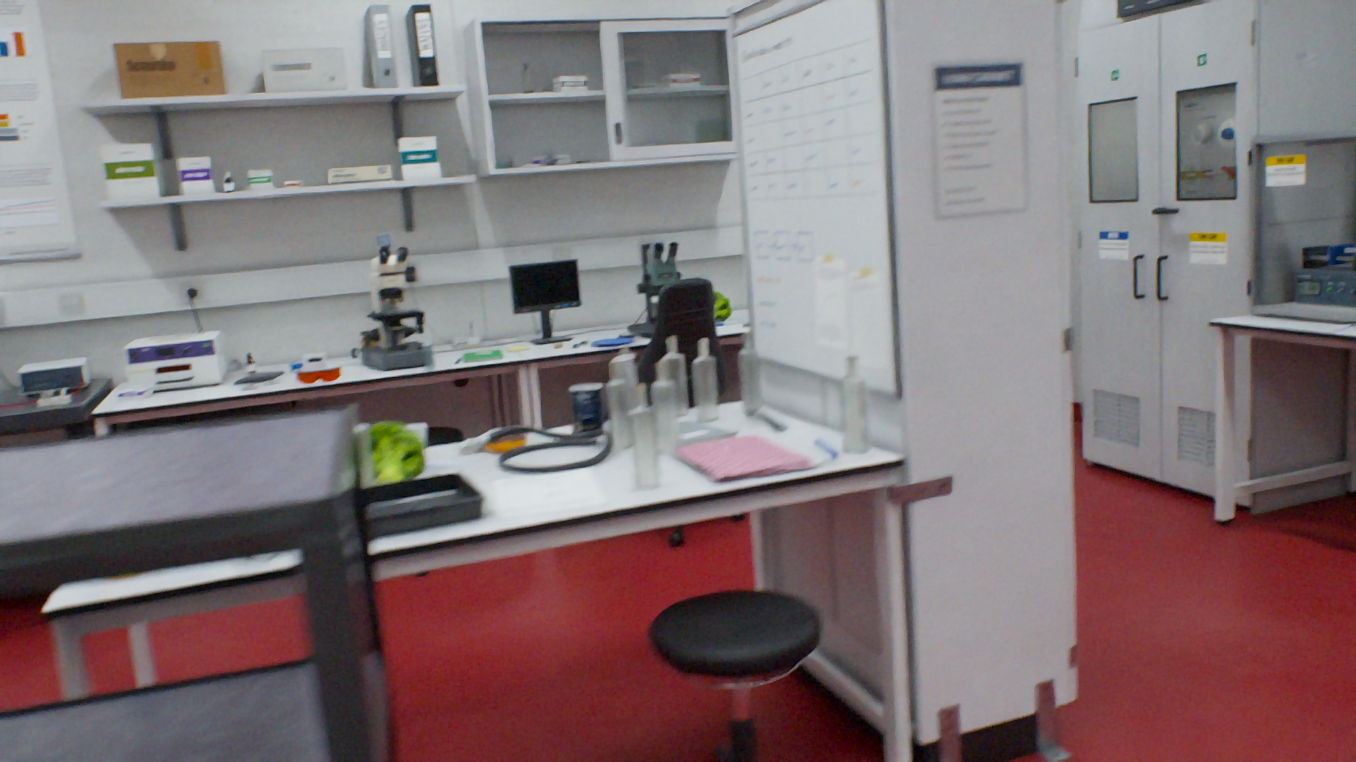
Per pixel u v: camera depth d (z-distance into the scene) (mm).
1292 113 3855
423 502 2226
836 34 2350
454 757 2707
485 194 4788
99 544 1052
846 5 2296
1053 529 2455
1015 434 2386
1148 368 4412
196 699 1574
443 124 4689
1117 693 2773
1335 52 3888
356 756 1142
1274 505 4066
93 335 4326
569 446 2628
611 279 5037
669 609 2235
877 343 2353
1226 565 3569
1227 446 3895
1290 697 2686
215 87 4115
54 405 3720
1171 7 4101
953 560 2371
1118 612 3265
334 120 4535
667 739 2715
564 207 4918
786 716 2785
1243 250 3905
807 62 2488
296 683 1602
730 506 2192
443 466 2504
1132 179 4728
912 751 2468
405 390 4702
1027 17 2262
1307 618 3124
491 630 3498
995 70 2250
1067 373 2416
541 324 4640
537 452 2599
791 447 2461
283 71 4186
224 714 1518
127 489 1229
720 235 5116
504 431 2605
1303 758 2415
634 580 3851
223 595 1877
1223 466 3901
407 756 2730
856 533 2593
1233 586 3393
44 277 4242
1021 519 2420
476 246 4803
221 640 3588
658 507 2114
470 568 4113
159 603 1843
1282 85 3823
